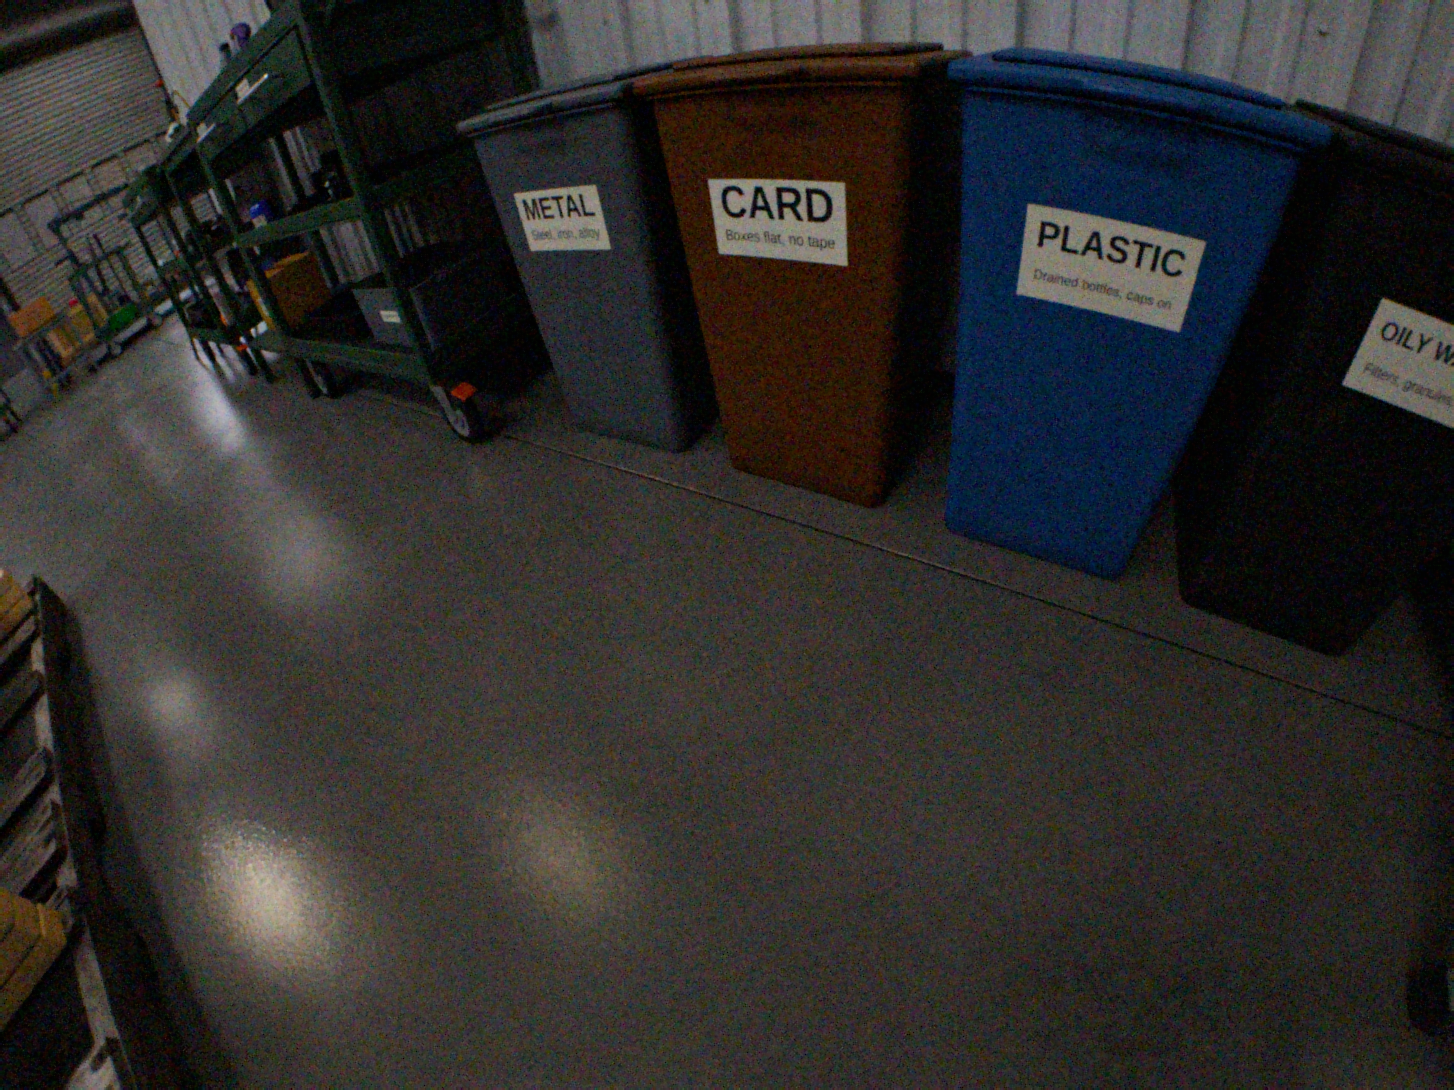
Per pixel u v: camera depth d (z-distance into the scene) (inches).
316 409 61.78
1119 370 23.34
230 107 33.70
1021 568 32.90
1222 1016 15.67
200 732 29.88
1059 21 25.52
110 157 182.83
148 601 40.45
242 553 43.27
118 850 23.58
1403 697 22.03
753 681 29.92
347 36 28.32
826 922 21.46
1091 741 24.99
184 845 24.21
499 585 36.67
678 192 28.78
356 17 28.27
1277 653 25.94
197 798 26.42
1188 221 17.76
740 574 35.12
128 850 23.65
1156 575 31.10
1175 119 15.73
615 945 21.47
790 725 27.96
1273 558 24.07
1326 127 12.60
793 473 39.16
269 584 39.70
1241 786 21.71
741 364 35.02
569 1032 19.06
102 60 161.05
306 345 53.90
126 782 27.04
